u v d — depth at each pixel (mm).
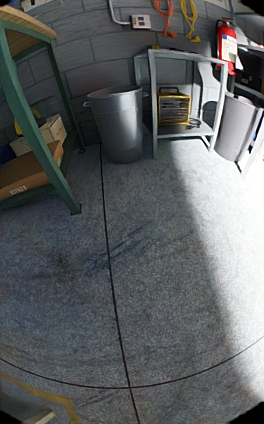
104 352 329
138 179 758
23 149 676
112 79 671
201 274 450
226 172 720
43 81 575
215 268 450
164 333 352
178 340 327
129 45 484
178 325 361
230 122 586
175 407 132
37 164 544
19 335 347
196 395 154
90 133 968
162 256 515
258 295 336
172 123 758
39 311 423
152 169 792
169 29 372
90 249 567
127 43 472
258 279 373
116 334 369
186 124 784
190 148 882
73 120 822
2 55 116
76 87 672
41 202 763
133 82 702
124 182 758
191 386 192
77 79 629
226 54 378
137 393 209
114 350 333
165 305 411
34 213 723
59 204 732
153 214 625
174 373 248
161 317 388
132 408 156
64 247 584
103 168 851
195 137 968
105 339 360
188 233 551
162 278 468
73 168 900
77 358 312
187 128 729
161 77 678
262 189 613
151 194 689
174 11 235
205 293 407
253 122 492
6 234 664
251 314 304
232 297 370
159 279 467
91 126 925
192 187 684
